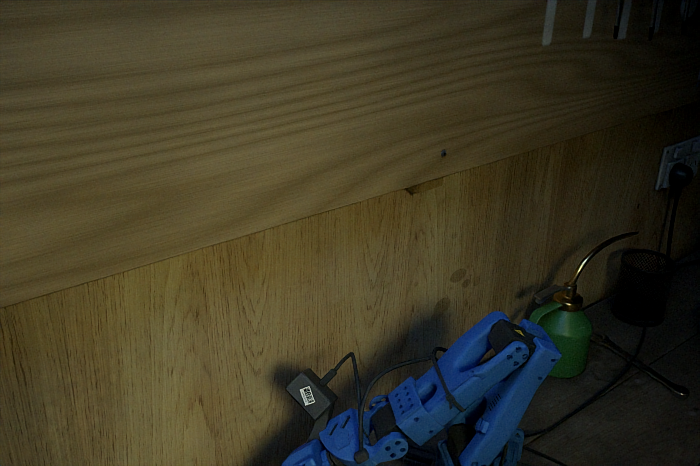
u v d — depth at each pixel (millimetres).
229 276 757
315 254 823
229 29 619
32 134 547
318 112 709
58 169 568
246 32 630
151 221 635
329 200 758
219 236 686
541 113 936
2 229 557
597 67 979
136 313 702
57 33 533
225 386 806
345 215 831
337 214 823
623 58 1010
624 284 1239
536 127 939
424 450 889
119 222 616
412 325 980
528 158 1015
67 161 570
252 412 847
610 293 1313
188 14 591
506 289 1094
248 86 650
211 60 618
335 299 869
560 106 956
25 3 513
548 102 937
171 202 641
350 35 701
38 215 571
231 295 767
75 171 577
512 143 919
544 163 1043
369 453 670
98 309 674
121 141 593
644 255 1346
